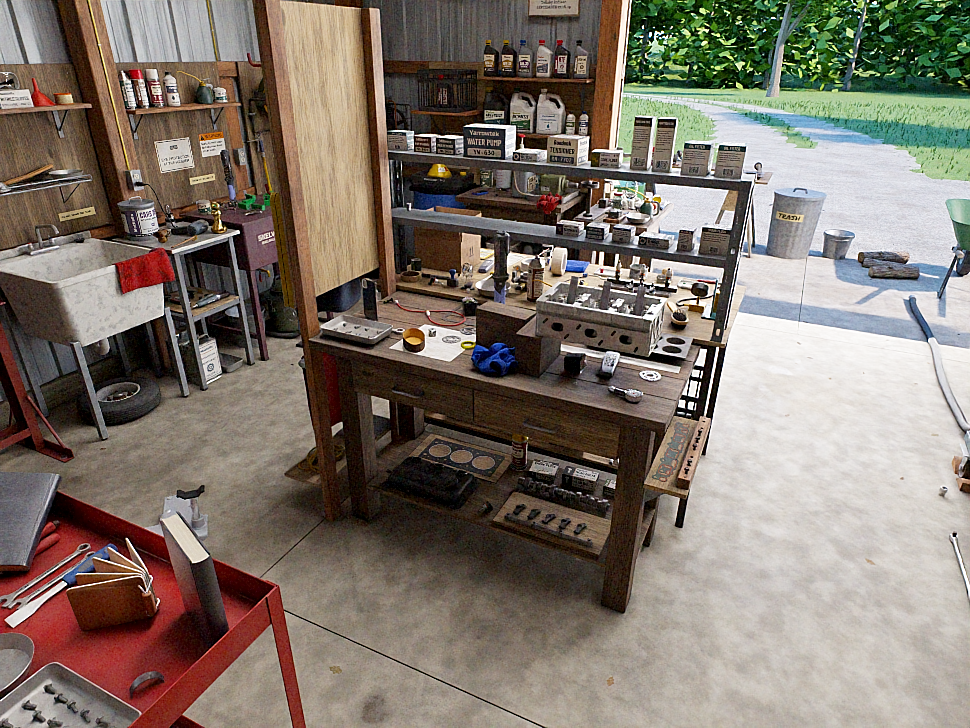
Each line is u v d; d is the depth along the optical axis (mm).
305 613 2273
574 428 2029
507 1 4520
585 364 2090
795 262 6146
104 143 3402
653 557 2540
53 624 1237
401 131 2575
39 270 3220
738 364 4122
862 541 2635
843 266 6044
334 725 1897
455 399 2197
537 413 2068
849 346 4391
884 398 3732
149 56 3667
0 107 2888
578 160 2282
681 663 2101
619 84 4353
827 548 2596
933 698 1995
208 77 3982
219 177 4212
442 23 4793
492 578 2432
